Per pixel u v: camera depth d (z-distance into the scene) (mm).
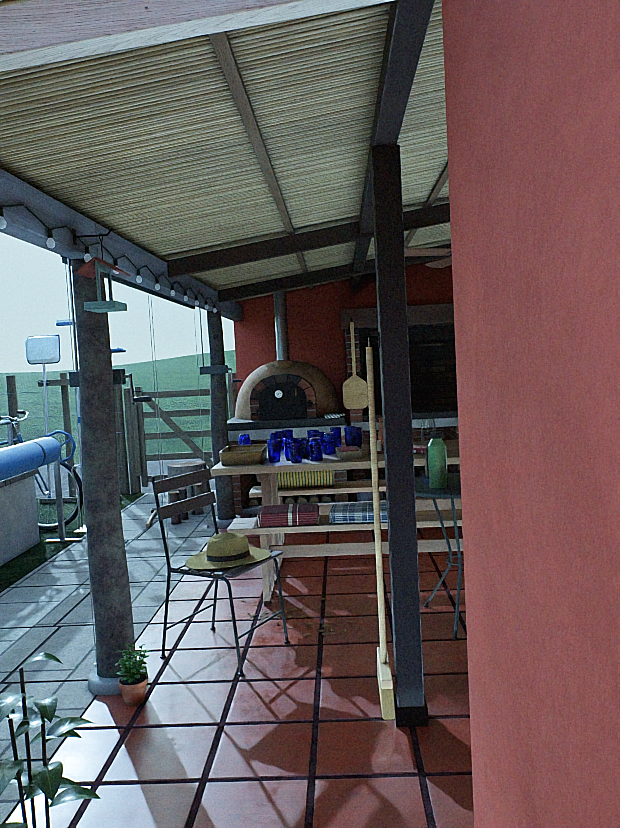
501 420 885
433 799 2146
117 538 3015
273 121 2338
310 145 2677
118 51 1671
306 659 3209
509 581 886
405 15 1525
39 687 3069
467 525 1175
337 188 3420
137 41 1231
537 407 720
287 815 2108
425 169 3378
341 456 4239
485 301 944
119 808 2185
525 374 760
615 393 514
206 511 6650
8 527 5249
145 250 3973
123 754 2493
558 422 652
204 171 2728
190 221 3490
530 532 772
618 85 481
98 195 2772
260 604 3991
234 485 6413
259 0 1182
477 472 1062
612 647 545
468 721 2591
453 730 2534
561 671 683
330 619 3691
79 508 6117
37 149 2182
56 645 3537
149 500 7376
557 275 633
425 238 5569
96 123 2076
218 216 3502
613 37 485
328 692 2877
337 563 4707
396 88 1935
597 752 592
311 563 4740
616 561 528
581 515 602
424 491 3364
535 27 661
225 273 5365
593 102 527
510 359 823
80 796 1777
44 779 1664
